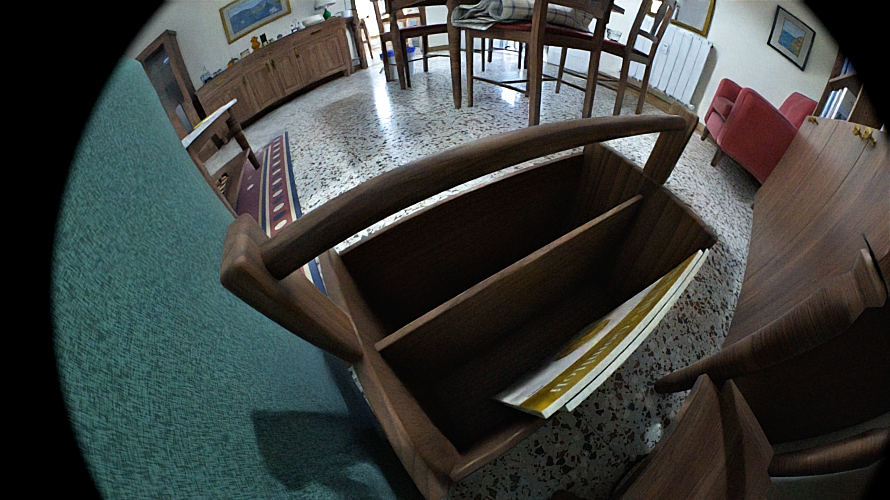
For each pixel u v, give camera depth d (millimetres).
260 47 933
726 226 669
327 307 122
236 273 53
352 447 140
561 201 402
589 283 466
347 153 823
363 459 141
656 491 190
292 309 81
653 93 1403
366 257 251
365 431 177
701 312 490
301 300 91
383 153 797
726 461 188
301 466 83
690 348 446
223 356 75
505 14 442
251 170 879
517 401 181
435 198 655
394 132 888
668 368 428
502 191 299
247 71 993
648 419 381
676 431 225
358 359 143
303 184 737
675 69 1023
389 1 655
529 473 348
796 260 223
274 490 57
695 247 243
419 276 338
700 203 719
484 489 335
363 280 275
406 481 173
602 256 383
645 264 337
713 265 566
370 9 2848
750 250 503
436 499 109
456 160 91
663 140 207
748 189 898
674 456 209
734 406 229
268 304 70
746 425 209
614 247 381
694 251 247
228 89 968
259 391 90
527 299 308
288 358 139
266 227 626
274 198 705
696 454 205
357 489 109
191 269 68
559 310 438
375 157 785
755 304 328
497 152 97
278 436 83
